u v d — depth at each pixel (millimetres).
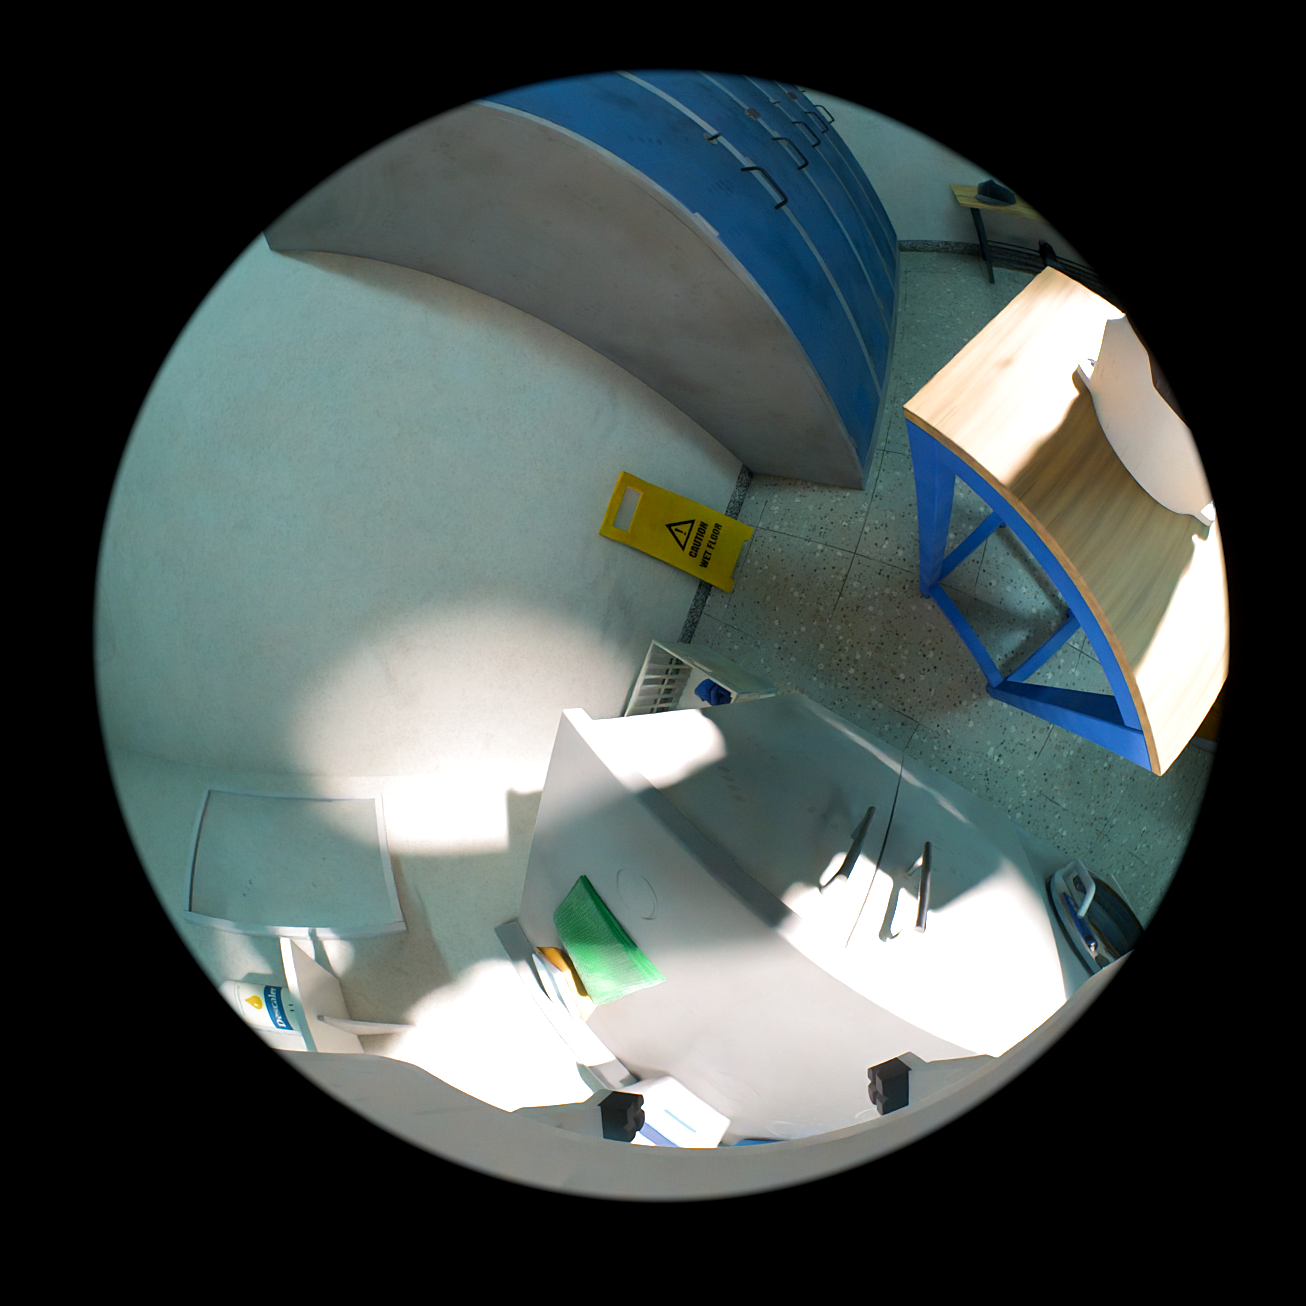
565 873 350
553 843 373
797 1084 82
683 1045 178
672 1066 176
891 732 801
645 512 939
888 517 847
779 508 1136
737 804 332
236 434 175
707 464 1059
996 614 600
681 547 1058
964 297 436
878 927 176
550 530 808
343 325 239
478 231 199
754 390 631
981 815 419
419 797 709
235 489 226
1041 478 112
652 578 1115
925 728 728
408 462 506
